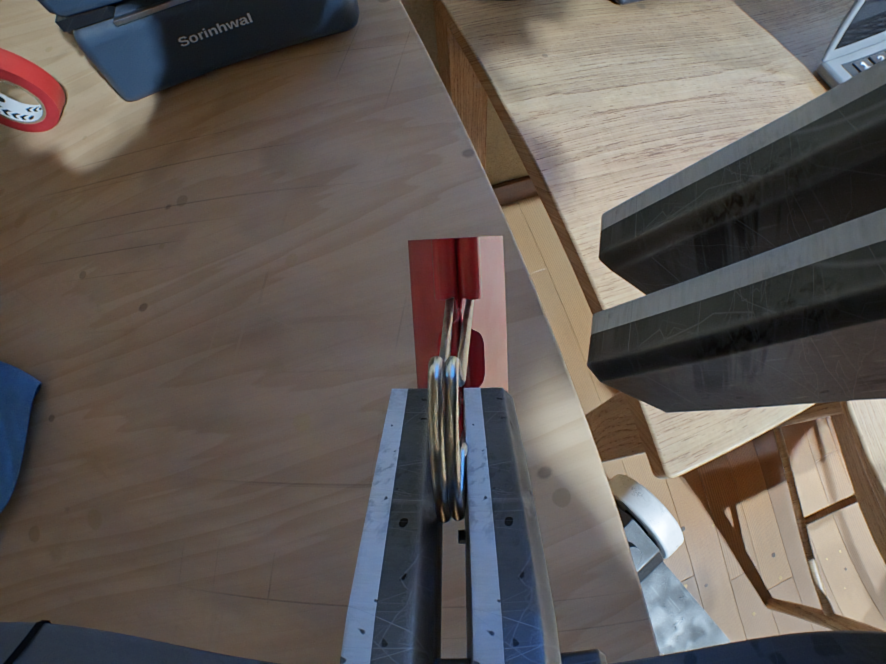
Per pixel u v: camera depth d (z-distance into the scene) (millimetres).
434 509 65
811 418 697
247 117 295
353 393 239
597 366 63
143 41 256
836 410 625
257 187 277
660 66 429
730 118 407
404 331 246
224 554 219
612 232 67
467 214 263
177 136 297
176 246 270
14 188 302
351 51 307
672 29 447
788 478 794
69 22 233
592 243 374
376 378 240
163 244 271
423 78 294
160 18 246
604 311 64
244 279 260
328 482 227
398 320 248
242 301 256
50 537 223
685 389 59
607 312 63
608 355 61
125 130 306
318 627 207
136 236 275
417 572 53
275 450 233
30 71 274
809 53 433
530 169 413
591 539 212
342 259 260
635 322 58
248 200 275
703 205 52
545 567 55
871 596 880
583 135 404
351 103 292
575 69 429
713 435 325
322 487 226
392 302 251
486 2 466
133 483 231
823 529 932
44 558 219
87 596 213
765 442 1010
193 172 285
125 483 231
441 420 57
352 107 290
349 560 216
